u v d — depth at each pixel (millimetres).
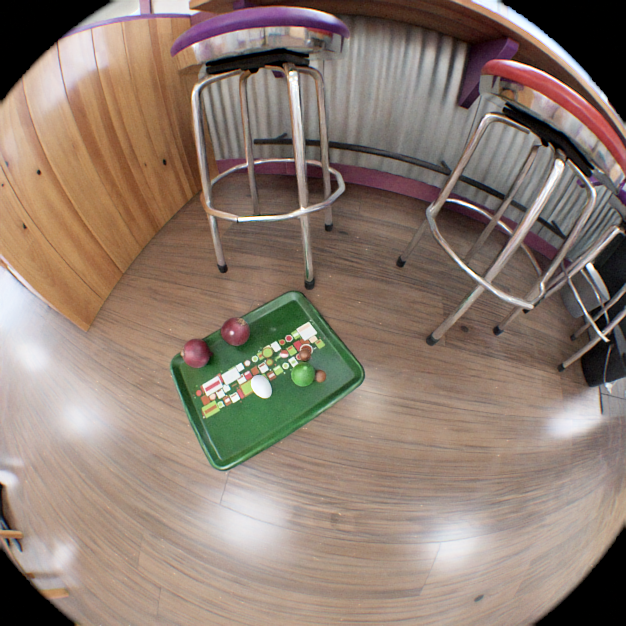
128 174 554
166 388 500
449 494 364
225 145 945
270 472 414
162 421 457
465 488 364
